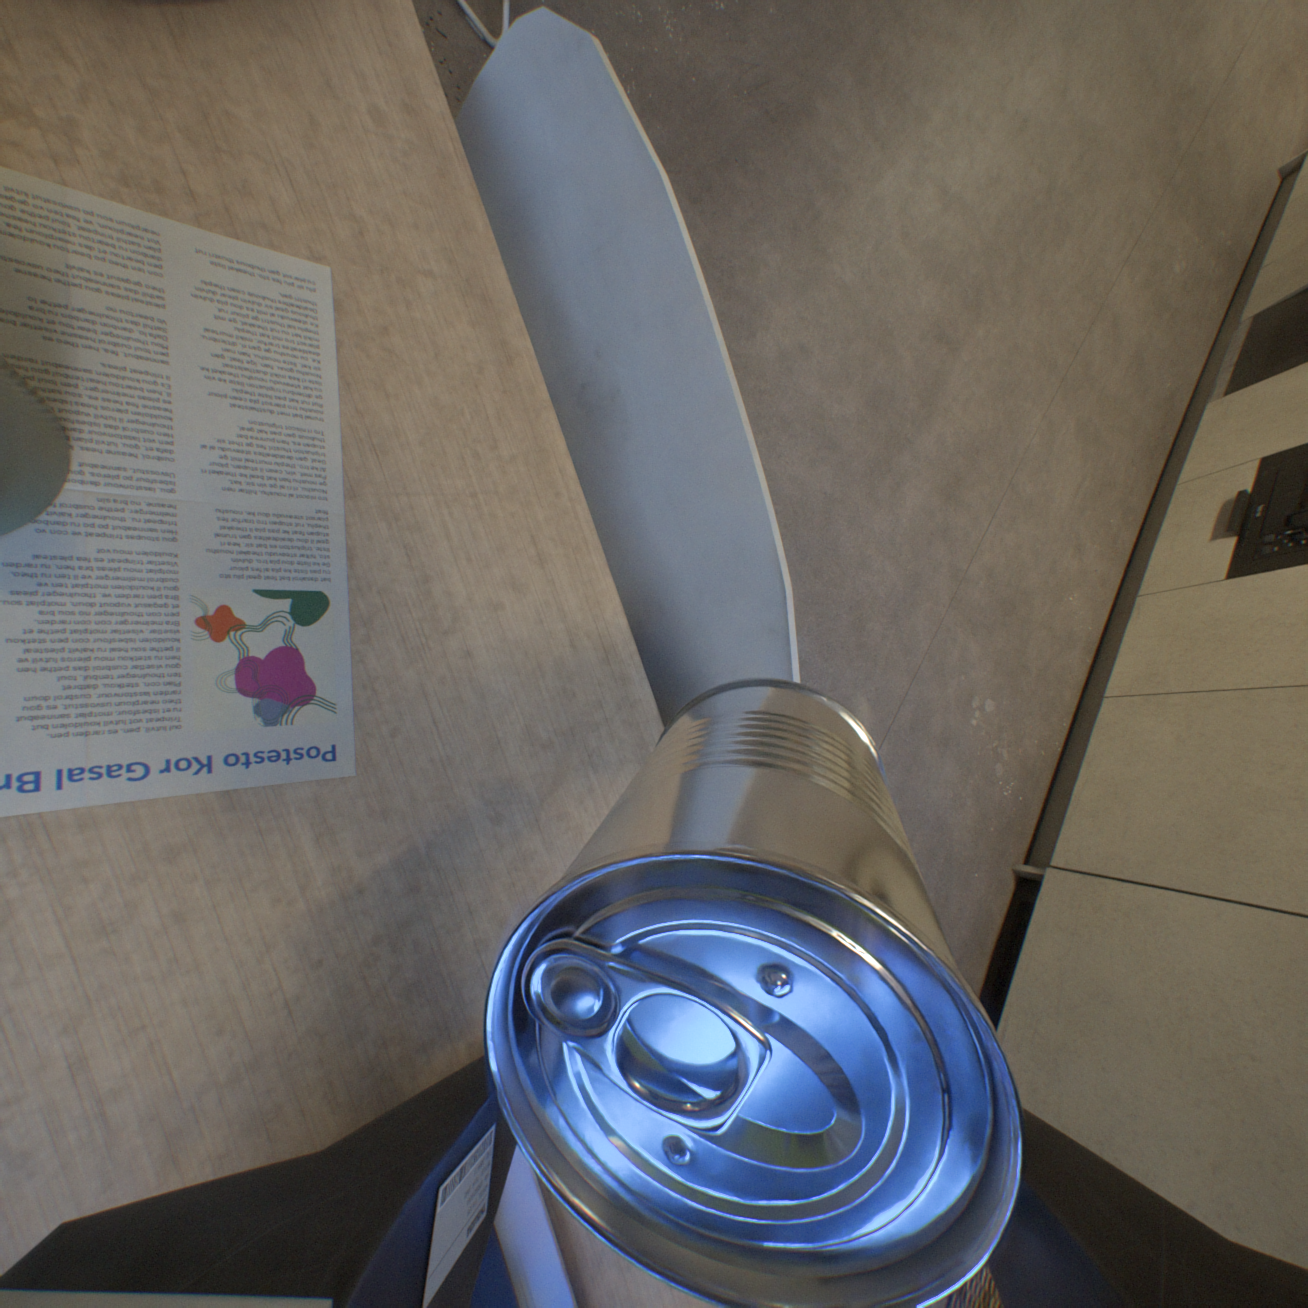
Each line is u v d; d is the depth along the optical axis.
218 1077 0.215
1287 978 1.109
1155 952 1.261
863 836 0.092
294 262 0.258
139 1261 0.062
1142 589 1.935
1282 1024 1.077
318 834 0.237
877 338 1.637
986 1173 0.079
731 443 0.301
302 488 0.249
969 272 1.887
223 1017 0.217
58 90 0.230
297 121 0.267
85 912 0.204
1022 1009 1.363
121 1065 0.204
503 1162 0.094
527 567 0.291
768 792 0.096
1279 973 1.120
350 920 0.238
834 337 1.553
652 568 0.364
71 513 0.214
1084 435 2.113
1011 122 2.095
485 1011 0.089
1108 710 1.720
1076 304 2.188
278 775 0.233
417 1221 0.068
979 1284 1.158
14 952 0.196
